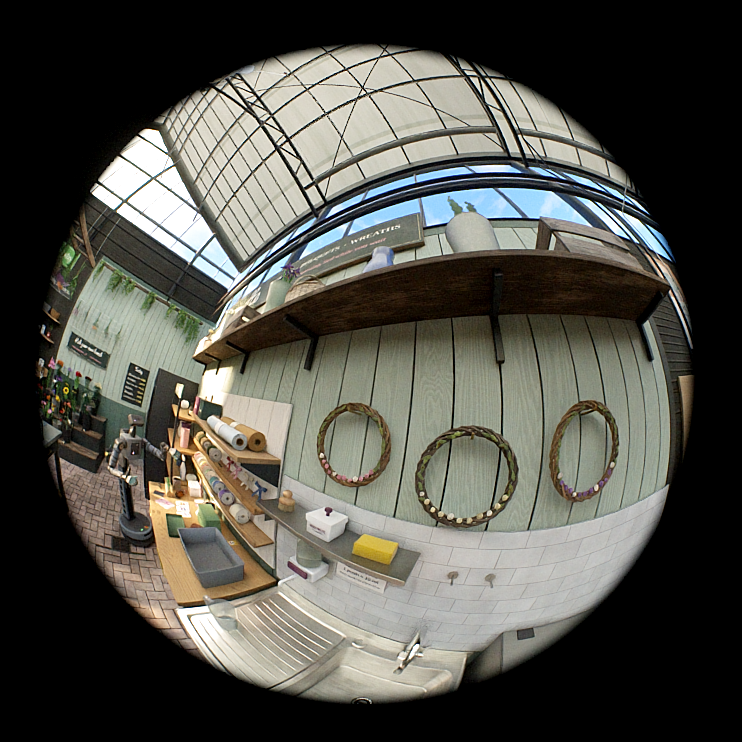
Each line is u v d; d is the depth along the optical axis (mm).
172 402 1608
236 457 564
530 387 412
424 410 557
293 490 662
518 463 364
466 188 709
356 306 639
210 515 716
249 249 3327
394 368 657
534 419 379
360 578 398
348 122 976
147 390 1879
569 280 263
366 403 663
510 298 429
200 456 1128
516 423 406
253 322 831
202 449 1038
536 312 434
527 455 357
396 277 479
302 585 454
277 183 1974
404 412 585
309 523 445
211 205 2261
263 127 704
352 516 516
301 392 848
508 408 432
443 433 458
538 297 376
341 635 227
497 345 471
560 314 388
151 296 1695
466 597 225
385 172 1648
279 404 869
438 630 170
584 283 235
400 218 962
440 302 540
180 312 2327
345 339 822
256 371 1146
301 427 776
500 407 445
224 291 3411
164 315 2141
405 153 1330
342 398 721
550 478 291
